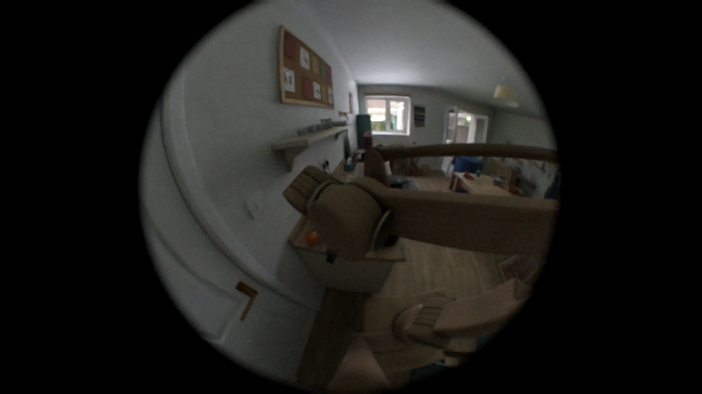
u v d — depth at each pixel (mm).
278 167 512
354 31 582
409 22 350
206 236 187
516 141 1322
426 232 110
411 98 2634
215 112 185
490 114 2018
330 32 576
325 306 879
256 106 329
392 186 397
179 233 105
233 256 257
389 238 502
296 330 466
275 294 413
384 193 135
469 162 1826
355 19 406
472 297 98
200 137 162
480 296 84
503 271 615
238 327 148
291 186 196
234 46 117
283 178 553
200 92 111
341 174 1300
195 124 136
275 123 452
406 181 403
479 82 910
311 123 766
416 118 2875
